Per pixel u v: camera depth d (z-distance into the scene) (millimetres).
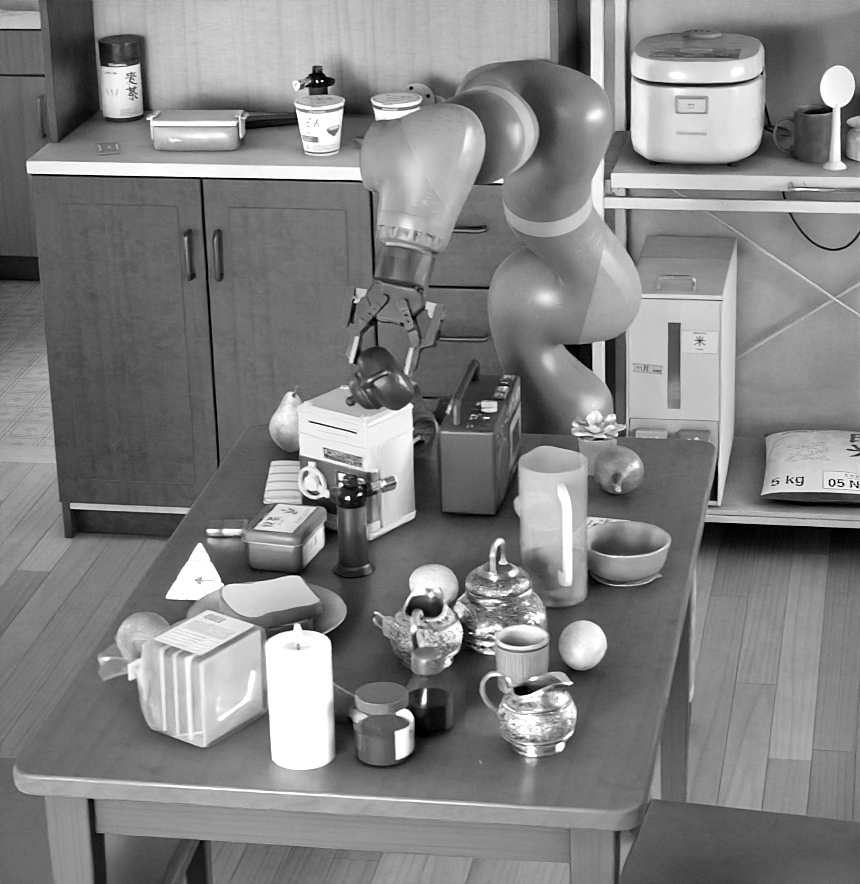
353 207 5107
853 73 5289
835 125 4935
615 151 5211
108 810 3112
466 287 5136
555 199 3902
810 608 5078
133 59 5436
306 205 5122
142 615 3299
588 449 3886
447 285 5133
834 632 4972
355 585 3545
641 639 3359
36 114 7015
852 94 4916
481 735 3118
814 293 5472
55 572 5341
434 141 3435
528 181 3910
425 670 3094
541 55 5373
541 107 3772
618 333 4150
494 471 3729
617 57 5316
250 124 5383
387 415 3652
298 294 5192
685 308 5068
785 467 5259
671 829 3425
